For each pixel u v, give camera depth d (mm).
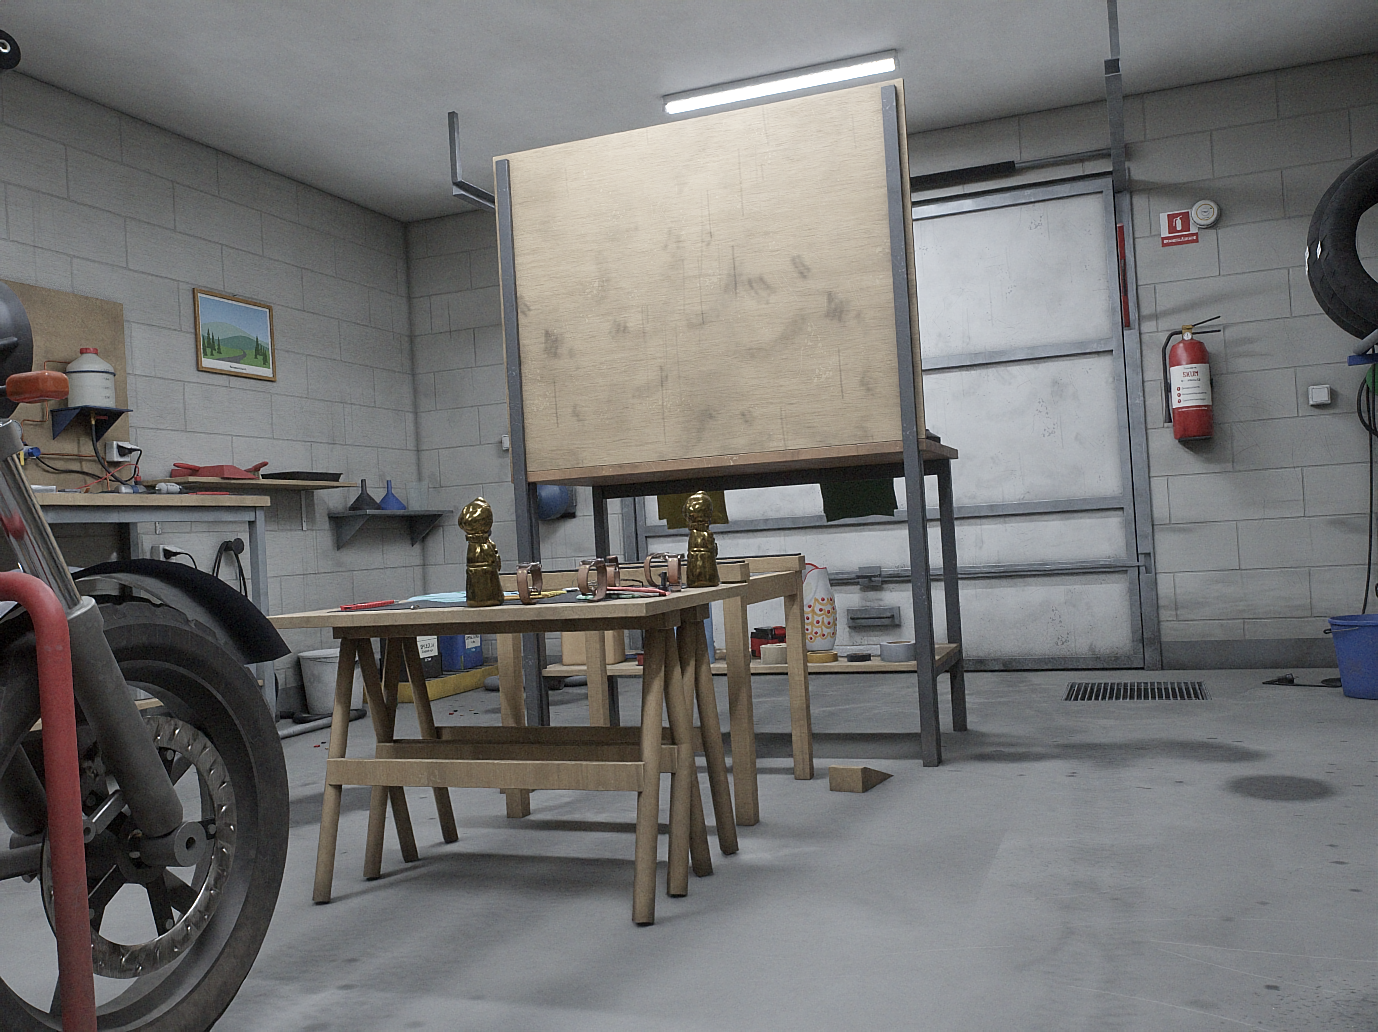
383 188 5585
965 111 5006
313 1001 1784
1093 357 5023
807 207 3362
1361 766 2929
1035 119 5064
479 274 6032
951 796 2869
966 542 5214
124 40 3865
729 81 4520
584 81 4436
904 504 5310
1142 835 2425
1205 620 4838
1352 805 2563
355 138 4896
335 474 5173
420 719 2633
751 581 2794
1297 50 4548
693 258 3485
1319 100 4682
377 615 2180
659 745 2117
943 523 3765
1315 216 3593
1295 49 4536
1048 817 2614
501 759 2371
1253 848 2287
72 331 4173
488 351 6016
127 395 4384
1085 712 3967
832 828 2630
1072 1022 1552
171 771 1516
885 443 3286
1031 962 1769
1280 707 3840
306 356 5382
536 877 2380
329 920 2178
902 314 3248
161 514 3723
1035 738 3555
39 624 1086
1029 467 5118
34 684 1279
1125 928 1890
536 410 3671
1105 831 2472
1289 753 3130
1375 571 4621
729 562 2701
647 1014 1660
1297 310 4713
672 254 3508
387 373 5960
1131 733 3544
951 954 1821
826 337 3344
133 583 1521
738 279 3436
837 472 3897
